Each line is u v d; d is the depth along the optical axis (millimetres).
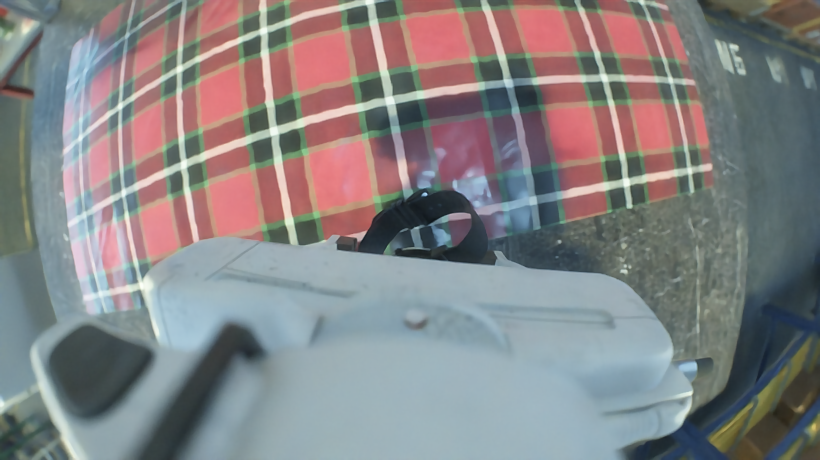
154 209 380
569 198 397
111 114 354
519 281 132
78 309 396
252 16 351
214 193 382
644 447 1255
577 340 92
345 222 389
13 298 620
